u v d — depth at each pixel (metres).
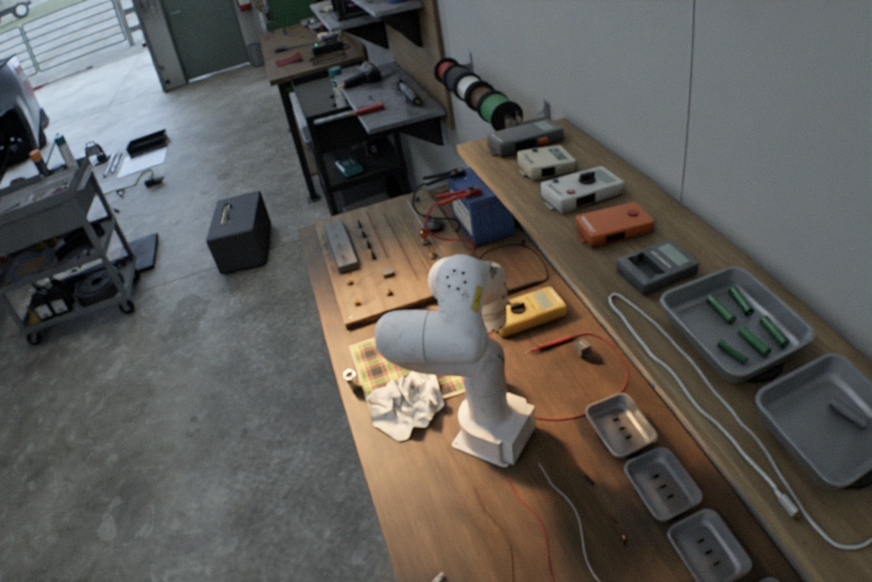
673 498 1.016
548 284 1.574
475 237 1.733
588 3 1.009
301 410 2.520
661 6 0.815
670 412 1.187
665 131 0.929
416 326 0.859
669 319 0.720
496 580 0.960
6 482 2.330
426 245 1.754
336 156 3.451
